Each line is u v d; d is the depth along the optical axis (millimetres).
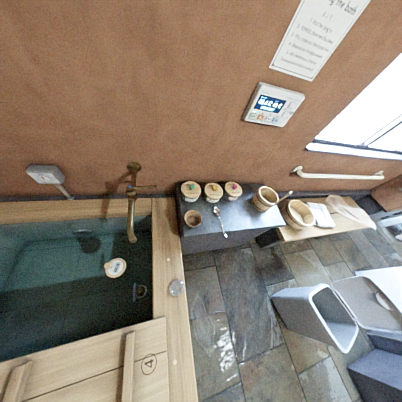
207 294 1115
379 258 1804
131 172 667
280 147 780
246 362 956
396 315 761
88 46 347
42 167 583
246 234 1013
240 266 1303
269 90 494
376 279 1404
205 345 952
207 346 952
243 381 904
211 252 1307
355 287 879
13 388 392
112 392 448
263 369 958
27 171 560
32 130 478
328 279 1456
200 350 933
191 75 434
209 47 389
